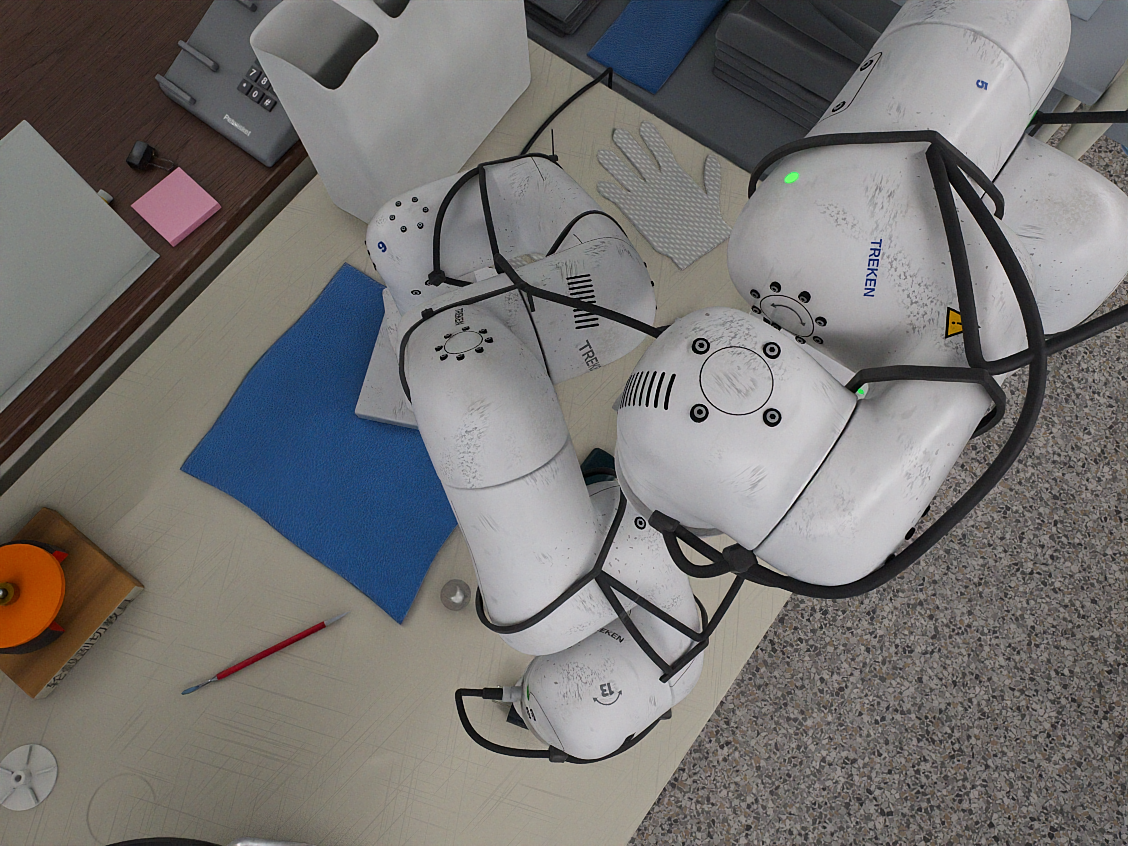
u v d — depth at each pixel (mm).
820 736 1526
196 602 862
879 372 307
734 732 1529
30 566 809
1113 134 940
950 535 1635
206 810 802
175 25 1100
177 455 910
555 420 443
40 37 1096
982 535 1635
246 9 1034
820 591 312
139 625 855
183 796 806
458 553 874
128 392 933
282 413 920
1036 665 1560
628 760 810
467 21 859
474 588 863
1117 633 1576
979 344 295
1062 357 1747
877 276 317
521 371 426
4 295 866
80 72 1079
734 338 300
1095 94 829
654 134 1025
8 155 779
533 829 793
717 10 1328
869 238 317
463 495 443
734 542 874
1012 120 348
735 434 291
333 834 794
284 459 903
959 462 1680
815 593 313
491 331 448
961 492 1661
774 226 332
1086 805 1487
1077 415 1708
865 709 1539
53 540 861
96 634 840
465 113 938
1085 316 456
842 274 322
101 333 967
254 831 795
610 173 1013
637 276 513
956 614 1589
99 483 901
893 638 1577
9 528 888
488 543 455
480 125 997
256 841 554
